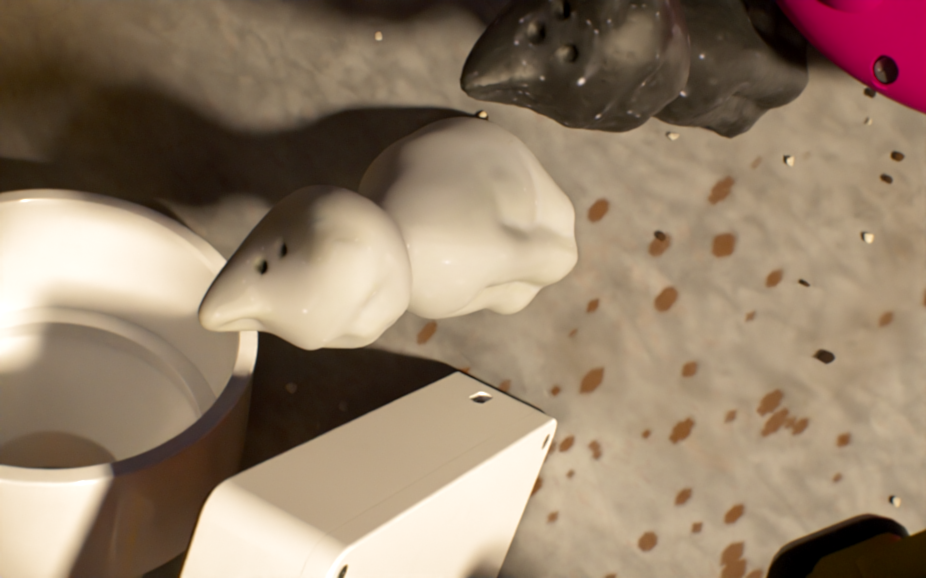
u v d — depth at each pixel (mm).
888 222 373
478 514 372
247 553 298
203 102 434
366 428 353
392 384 424
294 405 436
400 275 319
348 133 420
